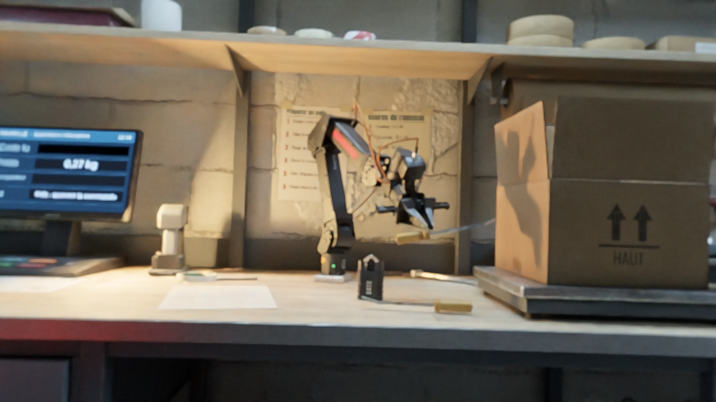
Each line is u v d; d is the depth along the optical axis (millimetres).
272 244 1657
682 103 980
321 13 1694
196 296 1092
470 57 1421
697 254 990
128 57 1536
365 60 1480
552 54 1384
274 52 1434
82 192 1496
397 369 1678
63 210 1485
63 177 1507
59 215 1483
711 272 1350
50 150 1527
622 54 1390
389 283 1399
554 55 1385
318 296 1147
